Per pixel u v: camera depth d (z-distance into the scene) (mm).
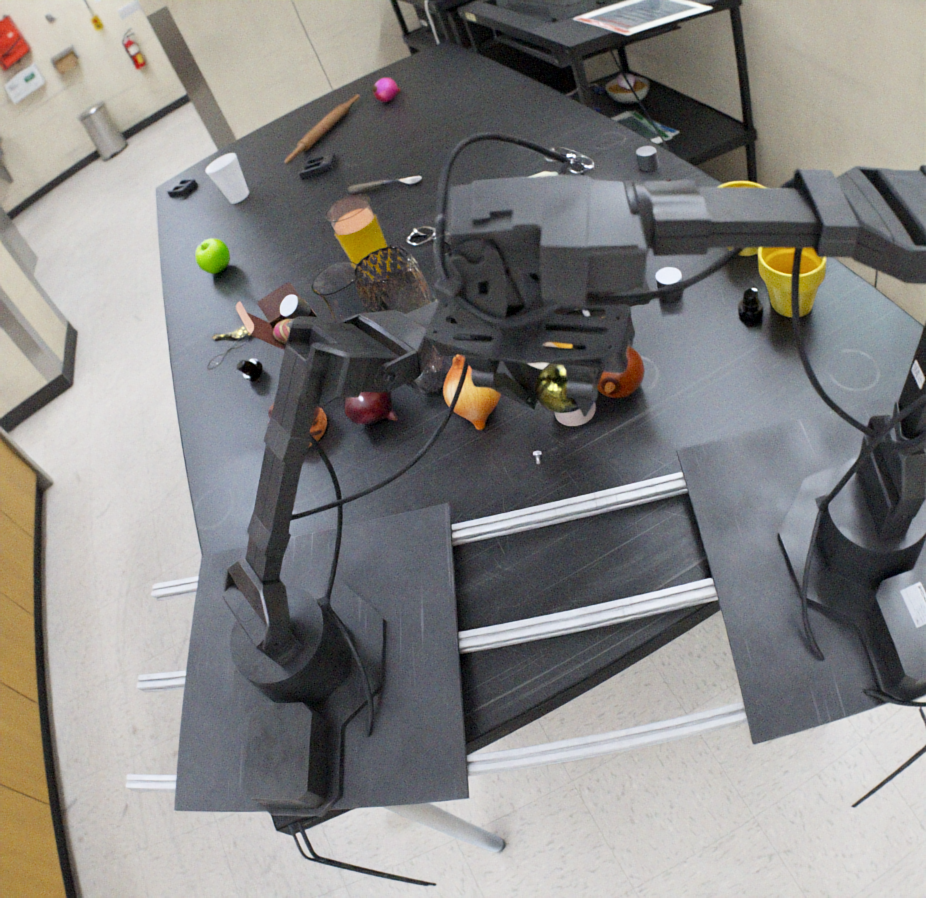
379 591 865
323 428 1094
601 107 2317
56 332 3274
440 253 433
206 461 1147
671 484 847
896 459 570
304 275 1411
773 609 705
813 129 1818
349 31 2685
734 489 810
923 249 358
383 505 982
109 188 5043
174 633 2081
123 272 3834
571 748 689
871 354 897
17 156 5412
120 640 2122
